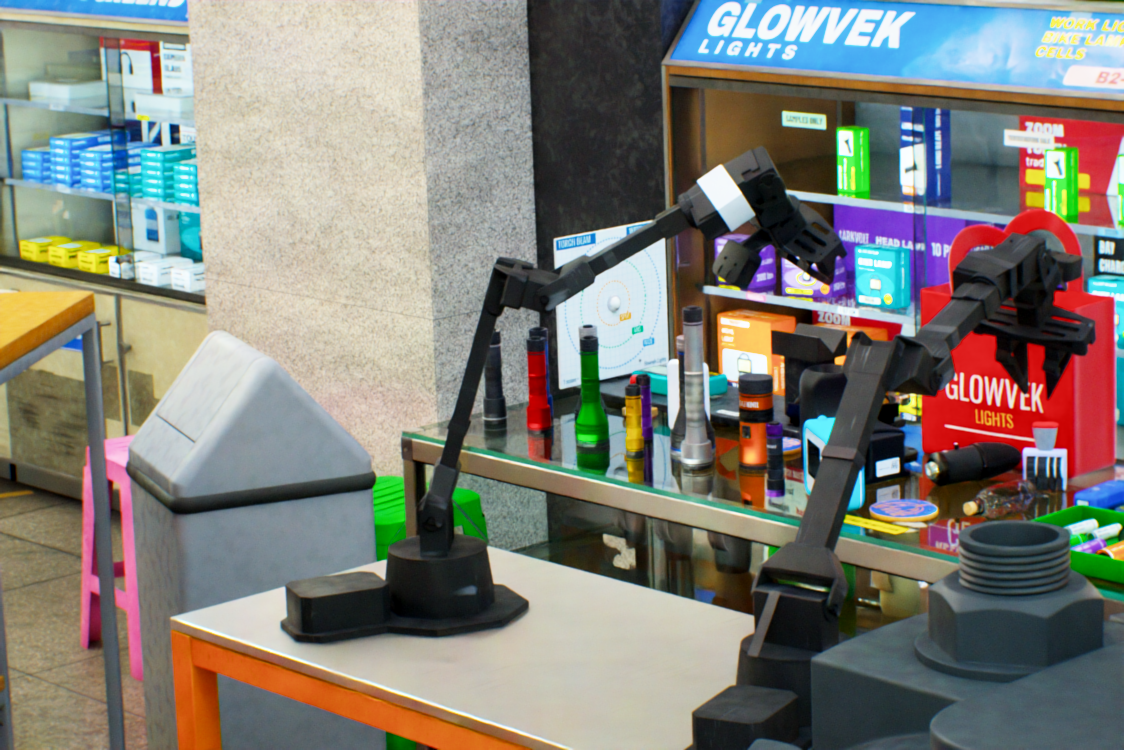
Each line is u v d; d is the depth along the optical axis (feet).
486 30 20.043
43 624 22.141
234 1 21.128
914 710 7.539
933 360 11.005
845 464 10.788
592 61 19.851
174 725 17.869
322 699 11.591
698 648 11.600
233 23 21.180
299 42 20.647
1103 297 12.712
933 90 17.677
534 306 11.794
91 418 17.252
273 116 21.010
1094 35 17.069
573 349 14.411
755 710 10.288
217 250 21.783
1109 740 6.821
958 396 12.931
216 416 17.331
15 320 16.386
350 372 20.835
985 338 12.774
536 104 20.337
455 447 12.014
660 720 10.776
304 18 20.560
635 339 14.683
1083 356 12.557
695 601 12.225
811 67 18.426
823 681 7.766
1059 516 11.741
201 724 12.305
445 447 12.016
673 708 10.902
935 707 7.483
